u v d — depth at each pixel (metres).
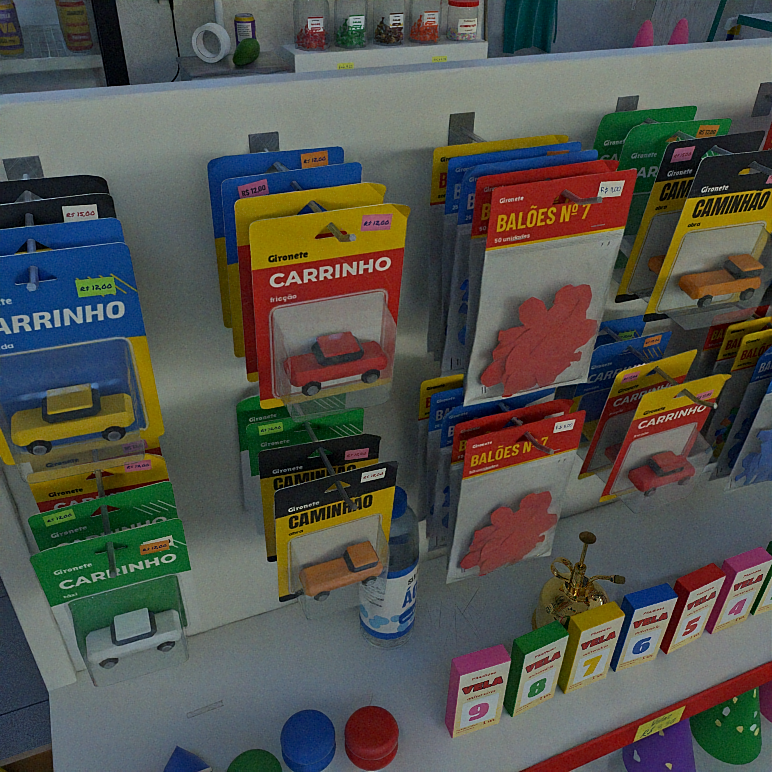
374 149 0.634
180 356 0.668
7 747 1.570
